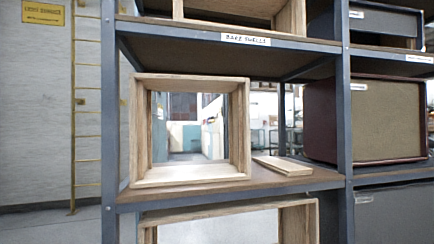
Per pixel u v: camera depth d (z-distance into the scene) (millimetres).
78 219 1718
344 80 744
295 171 736
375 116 887
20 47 1899
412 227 942
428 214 969
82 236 1447
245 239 1382
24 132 1894
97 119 2061
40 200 1918
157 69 1016
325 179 715
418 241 950
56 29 1980
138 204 549
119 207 536
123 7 2143
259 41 657
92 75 2057
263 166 919
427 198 970
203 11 1056
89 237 1433
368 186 880
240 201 759
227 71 1069
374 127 884
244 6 841
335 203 914
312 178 703
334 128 863
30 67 1917
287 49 697
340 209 764
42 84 1940
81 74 2030
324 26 914
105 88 529
